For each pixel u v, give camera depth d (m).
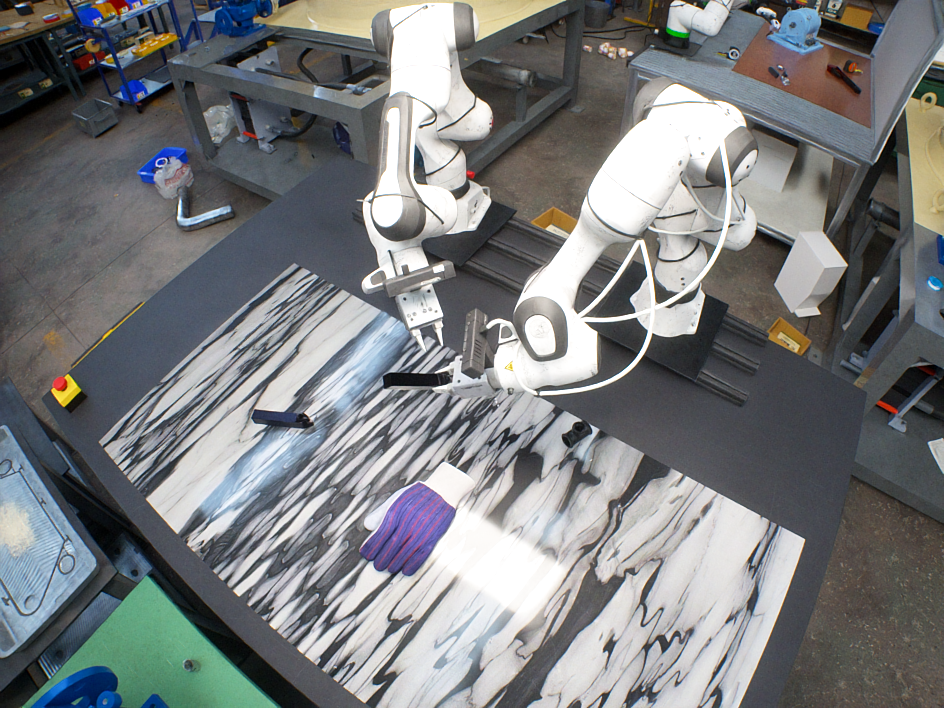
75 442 1.146
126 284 2.698
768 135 2.559
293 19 2.805
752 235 1.000
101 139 3.875
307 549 1.006
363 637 0.899
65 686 0.692
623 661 0.857
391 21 0.934
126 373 1.281
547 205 2.999
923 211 1.614
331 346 1.323
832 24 5.616
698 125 0.713
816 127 2.100
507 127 3.198
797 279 2.389
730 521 1.016
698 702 0.792
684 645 0.865
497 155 3.120
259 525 1.034
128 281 2.712
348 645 0.888
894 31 2.493
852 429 1.132
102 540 1.623
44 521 1.035
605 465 1.112
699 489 1.066
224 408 1.212
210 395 1.235
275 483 1.095
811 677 1.432
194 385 1.254
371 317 1.380
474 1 2.483
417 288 0.924
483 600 0.943
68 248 2.944
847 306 2.253
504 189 3.098
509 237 1.567
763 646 0.843
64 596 0.900
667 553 0.984
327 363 1.291
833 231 2.328
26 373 2.314
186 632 0.932
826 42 2.990
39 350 2.411
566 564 0.982
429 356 1.299
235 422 1.188
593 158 3.312
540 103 3.407
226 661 0.902
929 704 1.354
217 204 3.110
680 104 0.729
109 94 4.126
